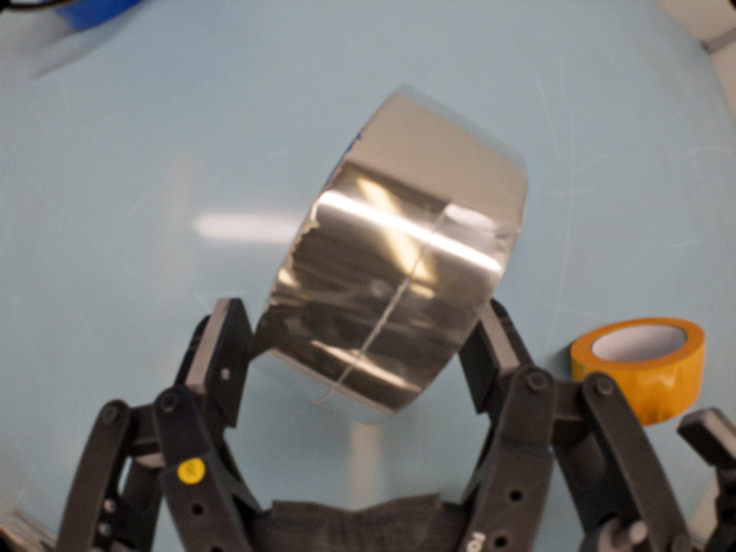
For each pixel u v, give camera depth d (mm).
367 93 210
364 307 78
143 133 195
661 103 245
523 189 86
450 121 90
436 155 80
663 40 257
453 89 216
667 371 121
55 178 184
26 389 176
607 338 209
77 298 188
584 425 63
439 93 215
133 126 193
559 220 223
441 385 213
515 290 219
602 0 243
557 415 64
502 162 89
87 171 189
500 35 222
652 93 243
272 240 204
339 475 206
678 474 249
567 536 227
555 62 227
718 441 56
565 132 226
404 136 80
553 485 223
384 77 212
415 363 82
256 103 203
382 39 212
